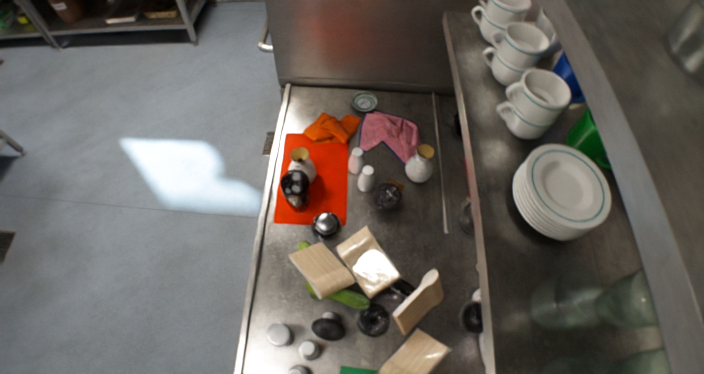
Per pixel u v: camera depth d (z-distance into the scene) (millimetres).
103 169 2116
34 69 2623
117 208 1980
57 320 1632
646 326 426
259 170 2131
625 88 239
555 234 469
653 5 309
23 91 2488
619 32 277
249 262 1845
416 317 869
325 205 1057
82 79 2544
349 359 845
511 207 520
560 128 603
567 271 469
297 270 959
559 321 433
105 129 2282
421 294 848
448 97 1292
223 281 1788
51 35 2593
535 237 496
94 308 1678
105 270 1786
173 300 1726
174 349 1603
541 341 421
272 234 1010
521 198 489
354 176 1112
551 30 635
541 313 439
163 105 2392
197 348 1612
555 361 407
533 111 514
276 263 967
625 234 498
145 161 2152
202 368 1566
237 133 2270
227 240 1903
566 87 514
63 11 2482
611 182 547
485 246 488
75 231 1894
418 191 1089
